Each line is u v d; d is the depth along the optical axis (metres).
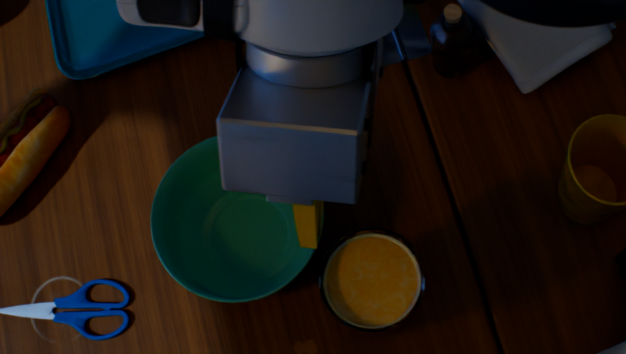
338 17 0.319
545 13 0.234
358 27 0.326
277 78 0.355
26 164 0.700
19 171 0.697
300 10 0.315
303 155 0.340
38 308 0.688
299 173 0.347
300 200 0.360
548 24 0.249
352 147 0.333
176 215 0.673
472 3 0.650
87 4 0.788
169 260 0.634
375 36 0.334
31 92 0.719
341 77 0.353
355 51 0.350
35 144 0.702
